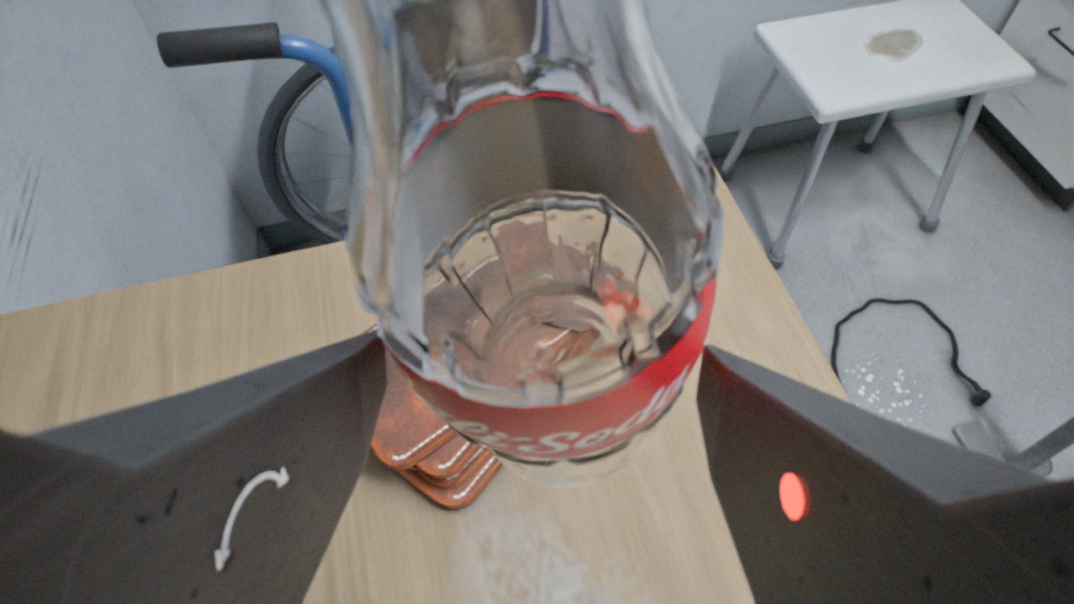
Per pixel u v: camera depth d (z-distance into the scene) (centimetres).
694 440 38.7
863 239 163.6
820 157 136.1
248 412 6.6
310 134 141.6
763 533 8.2
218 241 128.9
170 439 5.8
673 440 38.7
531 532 35.9
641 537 35.6
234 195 146.4
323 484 8.5
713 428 9.8
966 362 143.6
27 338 43.4
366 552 35.4
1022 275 156.6
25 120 72.5
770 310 43.7
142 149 102.5
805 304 152.9
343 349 9.3
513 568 34.8
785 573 7.6
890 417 136.7
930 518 5.3
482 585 34.4
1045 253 160.3
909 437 6.7
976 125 186.6
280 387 7.4
